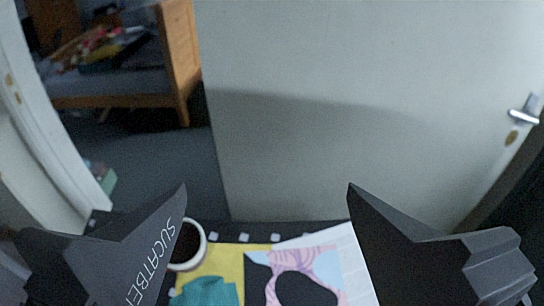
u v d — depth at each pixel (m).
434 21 0.361
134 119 2.074
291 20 0.438
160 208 0.095
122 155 1.730
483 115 0.445
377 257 0.091
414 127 0.524
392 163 0.612
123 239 0.070
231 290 0.447
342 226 0.557
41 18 2.491
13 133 0.706
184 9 1.659
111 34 2.383
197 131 1.928
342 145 0.612
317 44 0.459
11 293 0.783
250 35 0.476
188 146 1.801
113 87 1.809
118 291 0.064
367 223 0.100
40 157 0.831
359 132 0.574
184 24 1.706
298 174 0.719
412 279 0.067
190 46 1.882
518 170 0.546
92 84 1.798
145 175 1.587
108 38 2.354
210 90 0.590
